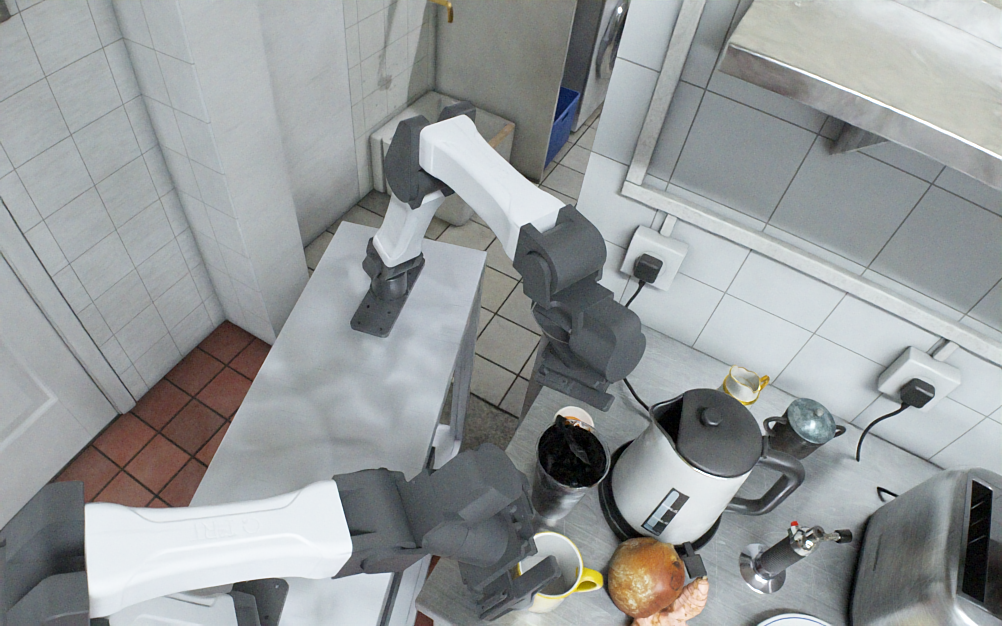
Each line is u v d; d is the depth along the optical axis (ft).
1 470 4.682
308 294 3.406
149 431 5.757
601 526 2.676
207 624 1.681
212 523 1.288
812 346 2.979
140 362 5.764
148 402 5.958
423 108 8.312
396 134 2.159
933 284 2.423
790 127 2.310
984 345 2.417
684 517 2.359
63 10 3.569
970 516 2.342
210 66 4.055
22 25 3.361
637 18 2.320
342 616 2.353
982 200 2.093
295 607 2.351
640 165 2.714
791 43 1.421
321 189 7.364
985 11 1.679
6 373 4.408
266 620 2.275
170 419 5.878
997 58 1.647
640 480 2.427
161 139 4.772
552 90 7.848
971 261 2.268
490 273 7.669
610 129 2.725
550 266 1.790
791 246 2.645
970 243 2.224
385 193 8.446
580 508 2.721
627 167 2.818
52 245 4.313
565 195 8.885
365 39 6.773
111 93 4.214
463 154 2.026
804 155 2.357
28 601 1.044
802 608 2.514
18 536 1.146
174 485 5.446
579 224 1.868
